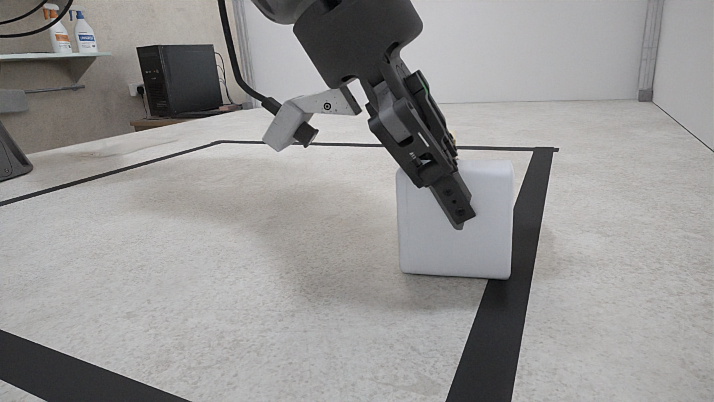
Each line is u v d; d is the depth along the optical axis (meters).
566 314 0.263
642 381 0.208
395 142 0.247
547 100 1.231
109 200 0.578
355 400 0.209
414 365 0.230
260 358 0.244
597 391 0.204
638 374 0.212
